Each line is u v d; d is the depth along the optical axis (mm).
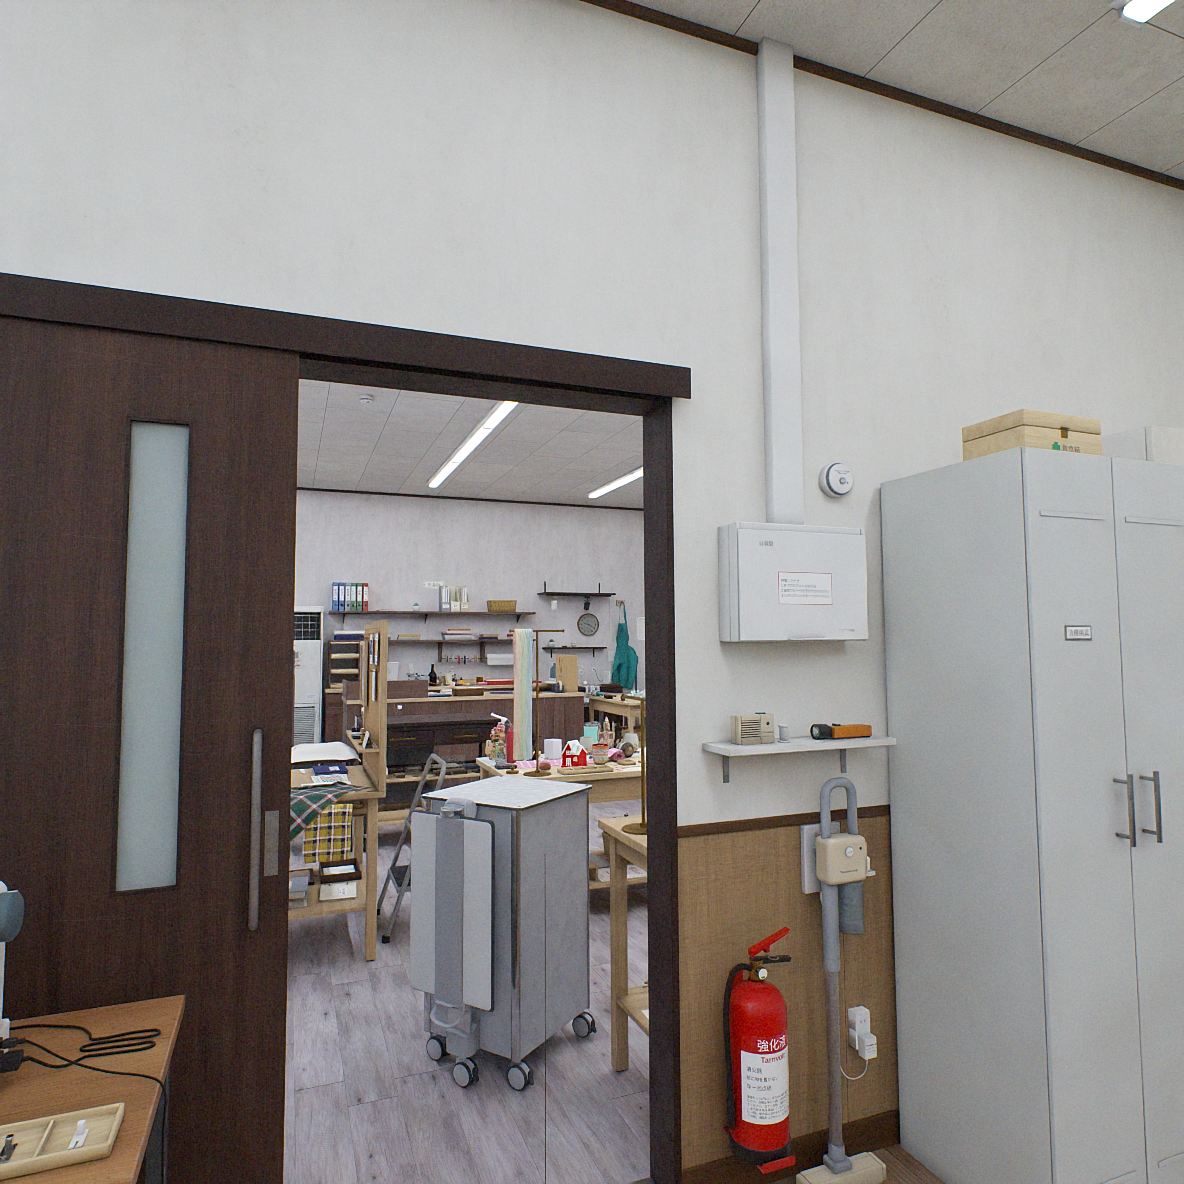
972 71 2349
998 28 2183
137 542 1559
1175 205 2907
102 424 1537
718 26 2170
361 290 1788
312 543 8637
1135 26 2114
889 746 2228
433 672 8786
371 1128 2256
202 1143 1522
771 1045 1863
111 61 1629
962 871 1981
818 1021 2113
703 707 2045
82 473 1520
